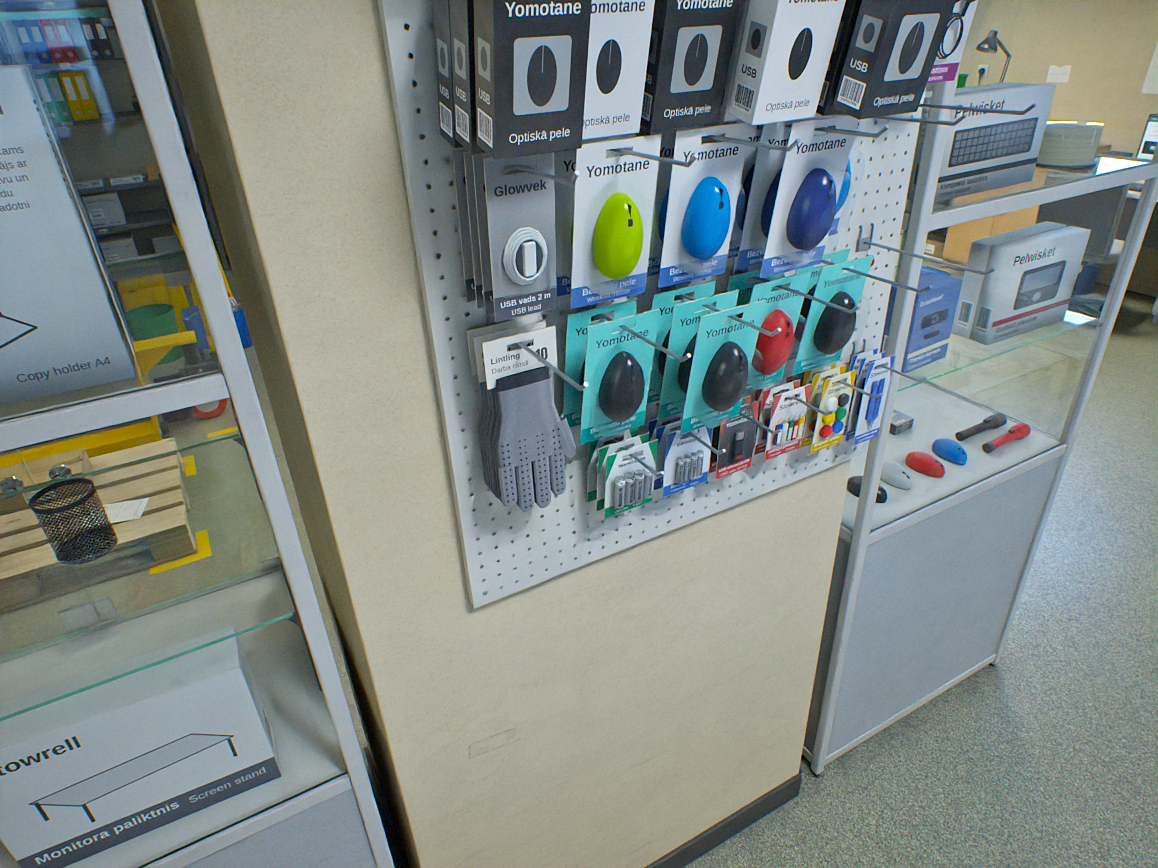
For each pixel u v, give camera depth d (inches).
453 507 39.48
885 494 65.69
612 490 40.34
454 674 44.78
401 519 38.17
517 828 54.71
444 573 41.08
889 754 79.24
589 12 24.40
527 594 44.95
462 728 47.16
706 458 43.12
